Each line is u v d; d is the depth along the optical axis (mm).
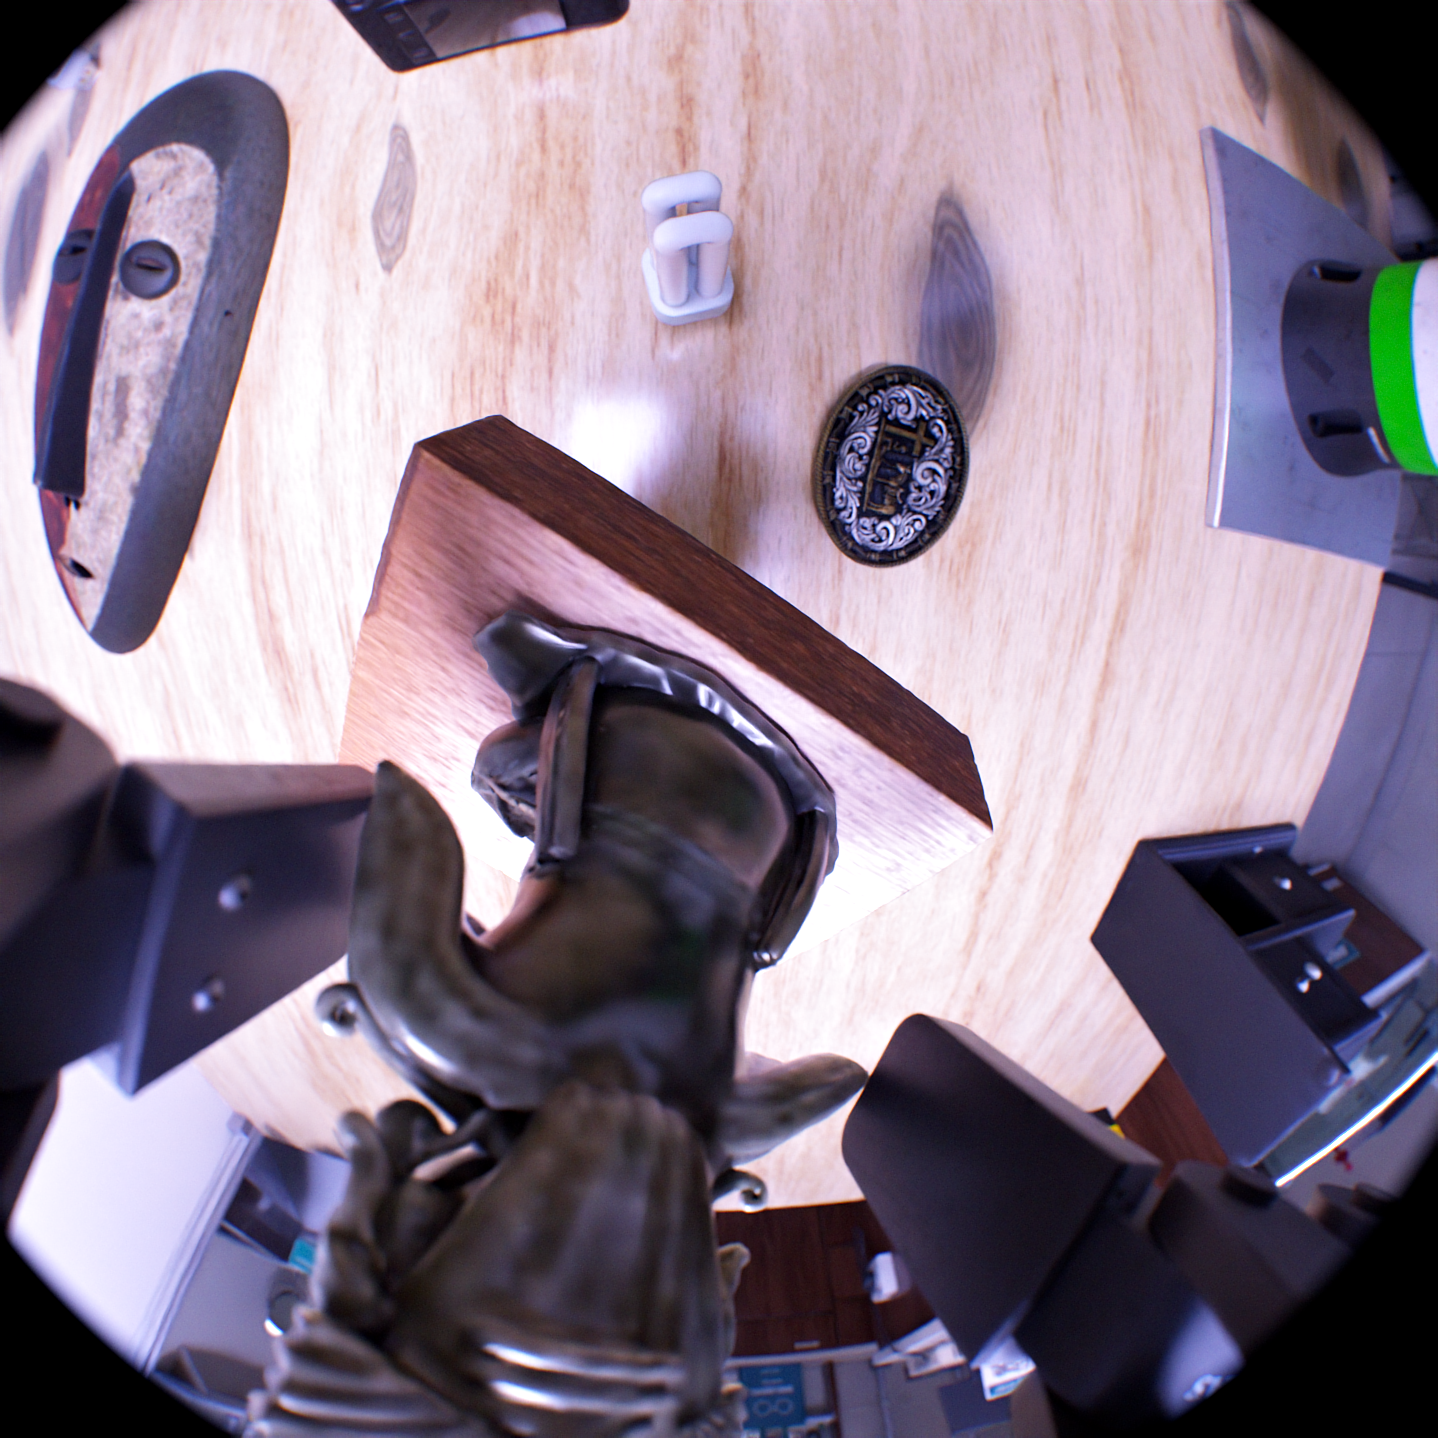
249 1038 457
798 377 249
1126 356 234
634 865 61
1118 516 267
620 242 225
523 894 60
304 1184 849
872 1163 50
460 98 190
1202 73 150
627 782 69
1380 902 1167
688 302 205
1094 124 183
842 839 101
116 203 146
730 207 218
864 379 237
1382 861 1194
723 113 198
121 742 323
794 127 200
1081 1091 490
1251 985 216
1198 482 257
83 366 179
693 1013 51
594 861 61
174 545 258
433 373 246
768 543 278
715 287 191
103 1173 296
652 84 192
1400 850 1113
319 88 177
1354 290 148
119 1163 325
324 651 298
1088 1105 508
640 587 82
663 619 83
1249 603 282
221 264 189
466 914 60
